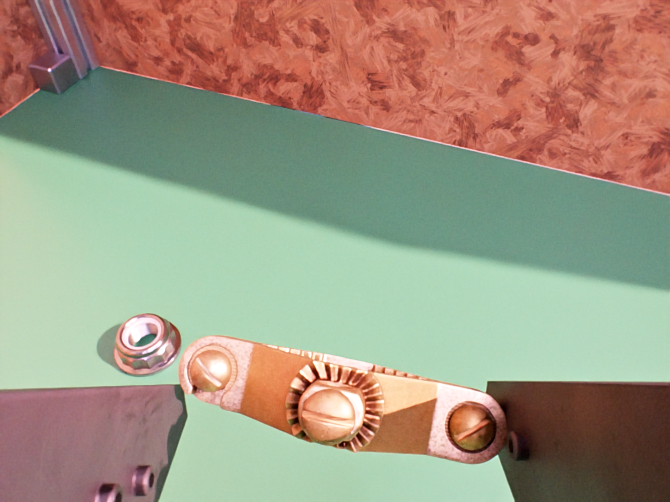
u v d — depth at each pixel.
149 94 0.537
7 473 0.067
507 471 0.129
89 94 0.537
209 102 0.527
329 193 0.439
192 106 0.522
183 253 0.397
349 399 0.103
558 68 0.399
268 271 0.385
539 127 0.437
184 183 0.448
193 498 0.284
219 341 0.136
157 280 0.381
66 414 0.082
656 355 0.338
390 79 0.457
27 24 0.514
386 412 0.122
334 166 0.462
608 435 0.081
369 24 0.430
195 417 0.313
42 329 0.354
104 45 0.551
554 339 0.347
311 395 0.103
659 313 0.359
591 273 0.382
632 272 0.383
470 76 0.429
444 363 0.336
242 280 0.380
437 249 0.398
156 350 0.325
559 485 0.099
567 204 0.429
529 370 0.332
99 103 0.527
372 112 0.487
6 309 0.365
